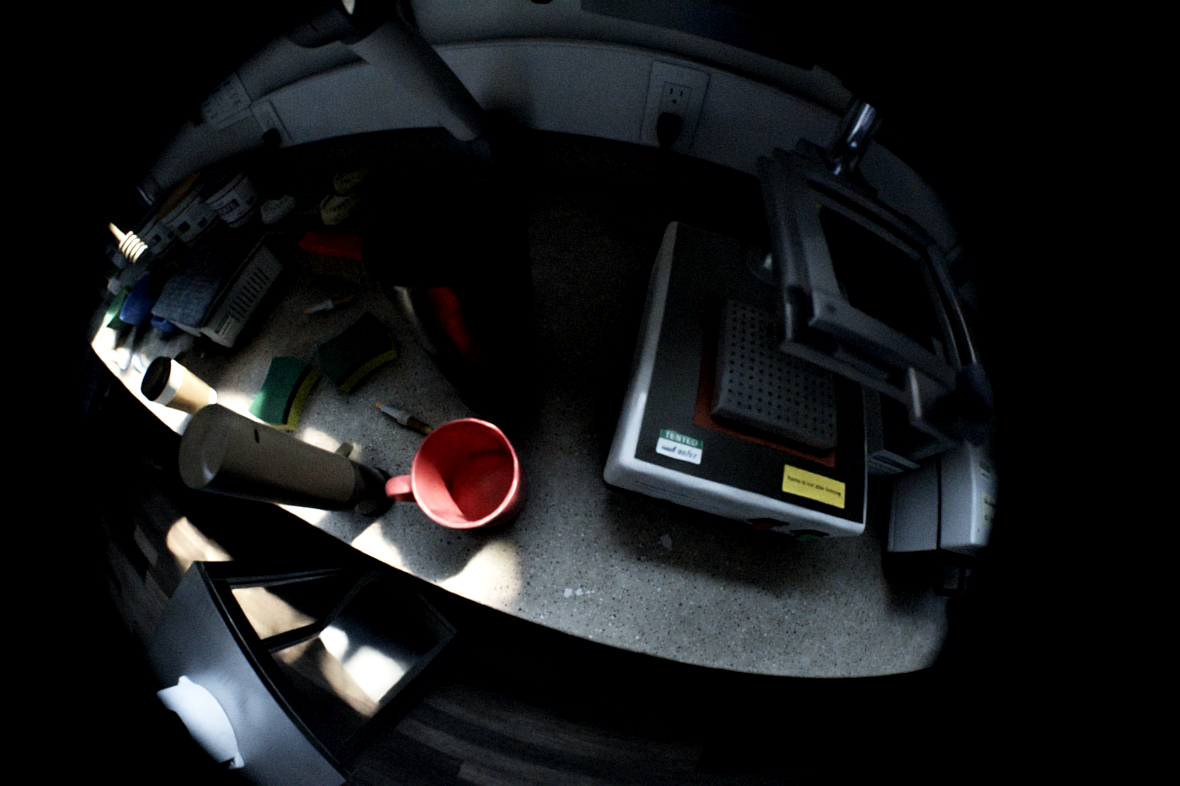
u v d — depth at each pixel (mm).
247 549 1154
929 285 115
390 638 824
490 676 985
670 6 82
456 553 294
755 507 201
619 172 430
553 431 331
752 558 277
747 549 280
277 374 341
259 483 154
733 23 77
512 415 339
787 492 197
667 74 255
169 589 1068
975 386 54
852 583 255
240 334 387
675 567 280
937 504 197
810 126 236
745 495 200
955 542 158
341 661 796
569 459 320
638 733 883
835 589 256
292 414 338
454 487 313
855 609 244
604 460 318
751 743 812
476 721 926
